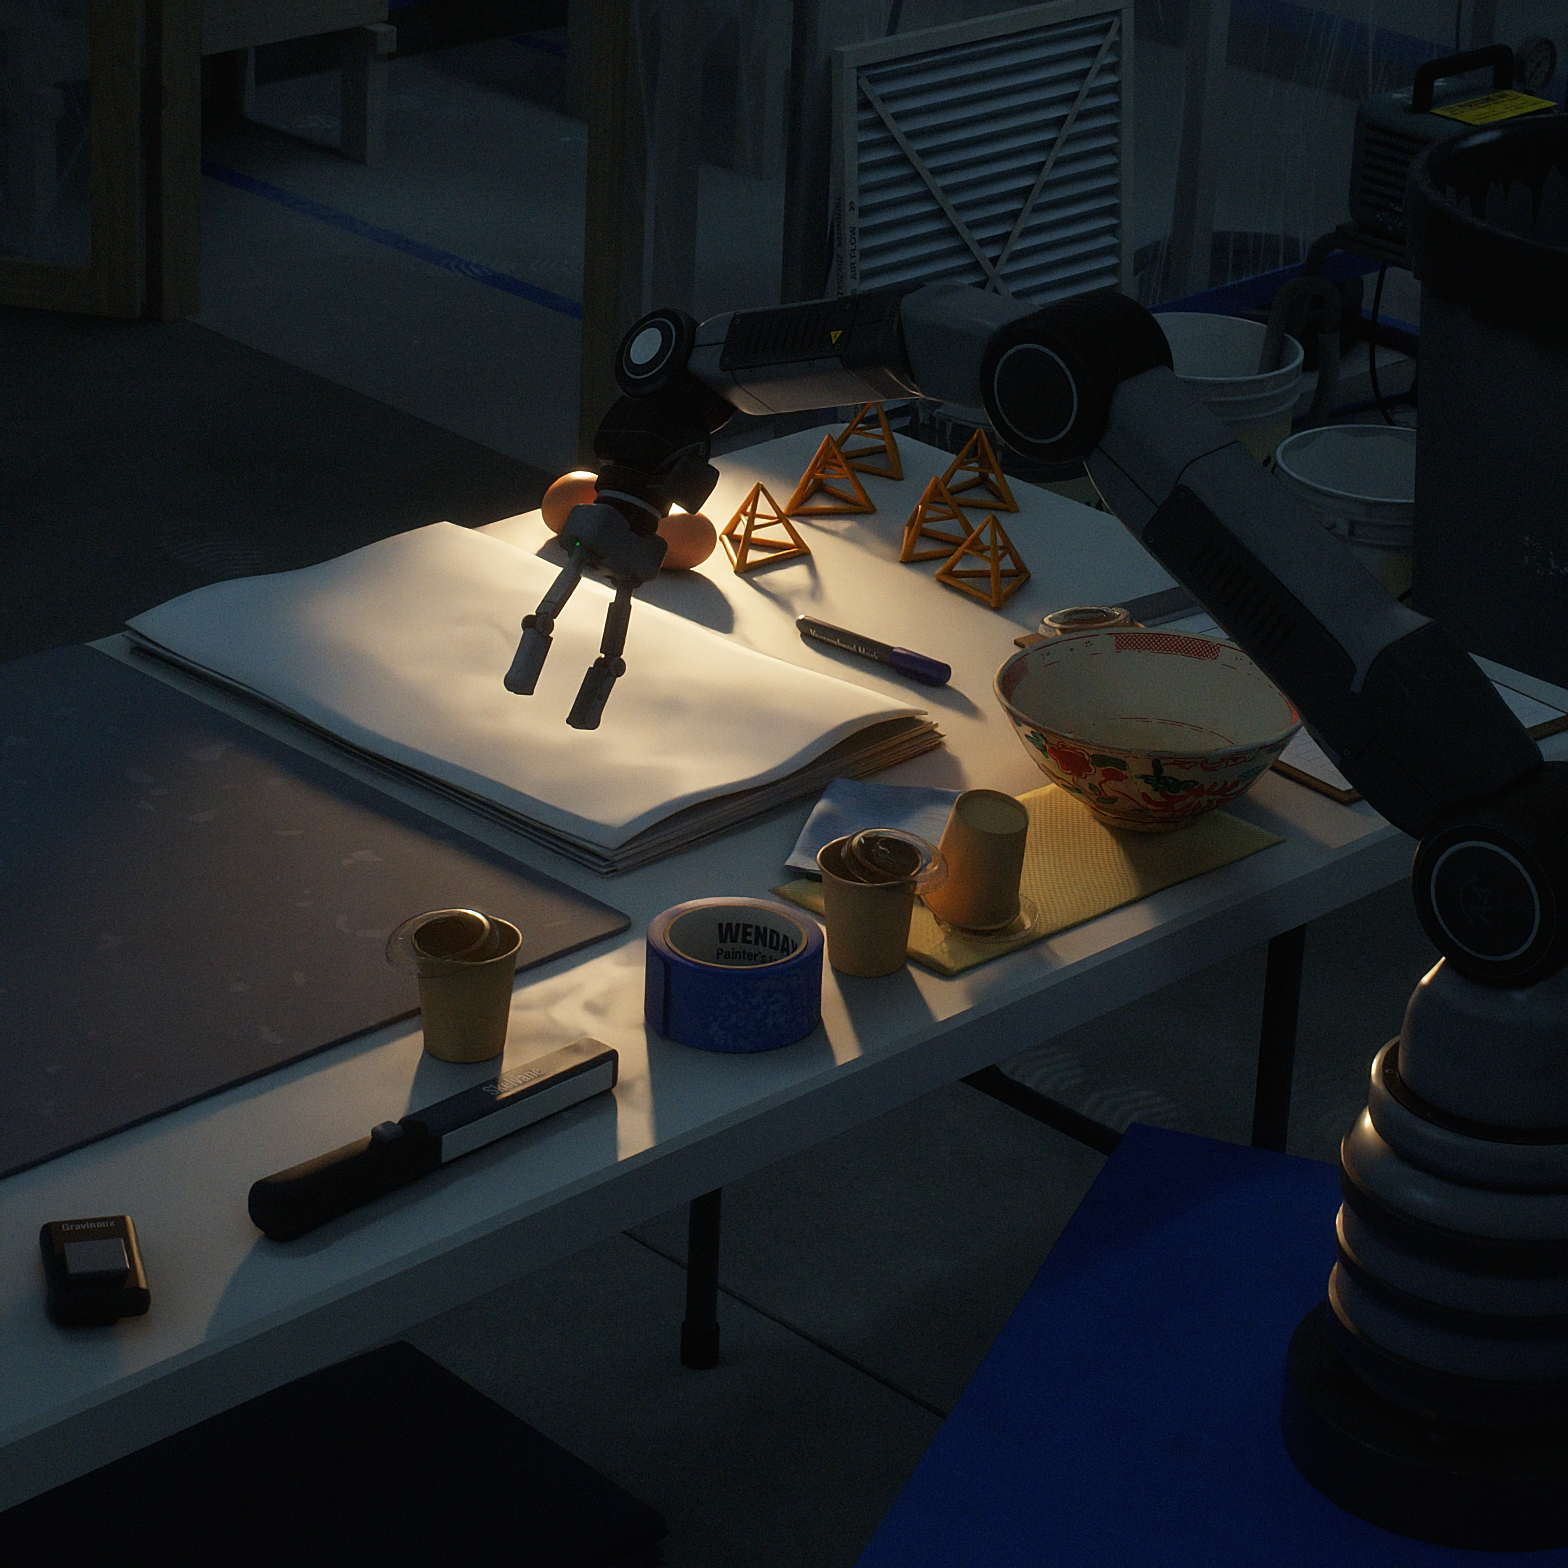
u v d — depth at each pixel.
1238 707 2.862
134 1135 2.374
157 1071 2.434
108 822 2.727
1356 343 6.061
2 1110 2.384
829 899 2.582
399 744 2.824
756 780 2.790
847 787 2.810
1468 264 4.254
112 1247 2.220
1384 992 4.233
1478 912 2.264
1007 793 2.845
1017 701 2.824
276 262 6.152
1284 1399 2.405
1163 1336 2.497
